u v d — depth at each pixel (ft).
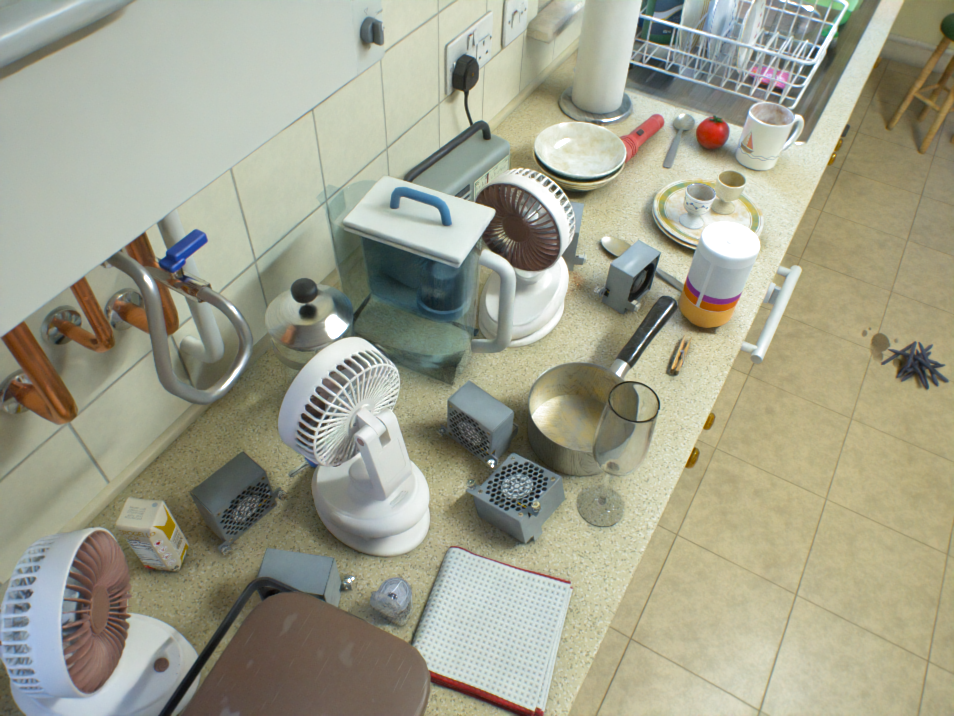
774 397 7.179
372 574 2.789
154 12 1.148
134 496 2.966
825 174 9.533
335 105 3.234
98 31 1.079
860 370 7.432
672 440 3.220
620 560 2.856
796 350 7.578
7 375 2.332
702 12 5.220
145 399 2.938
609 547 2.889
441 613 2.667
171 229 2.408
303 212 3.350
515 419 3.265
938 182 9.499
